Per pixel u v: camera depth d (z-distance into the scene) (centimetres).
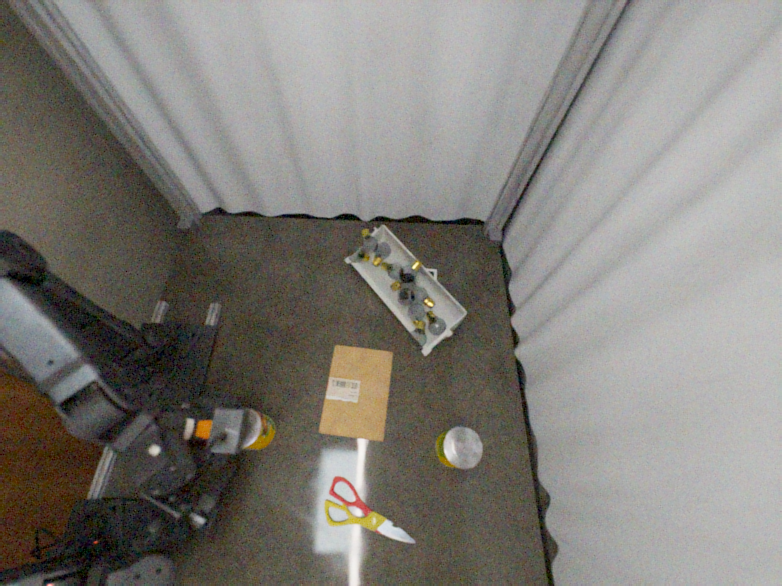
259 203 94.8
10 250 41.9
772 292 29.4
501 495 68.8
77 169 102.4
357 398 76.4
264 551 64.1
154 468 41.7
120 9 54.8
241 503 67.4
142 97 69.4
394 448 72.3
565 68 55.9
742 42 33.6
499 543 65.2
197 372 76.2
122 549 46.8
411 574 62.9
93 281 109.4
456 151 77.3
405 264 89.3
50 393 39.4
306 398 76.6
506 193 81.7
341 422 74.1
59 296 49.3
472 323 85.4
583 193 58.4
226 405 57.9
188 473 46.1
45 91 92.1
